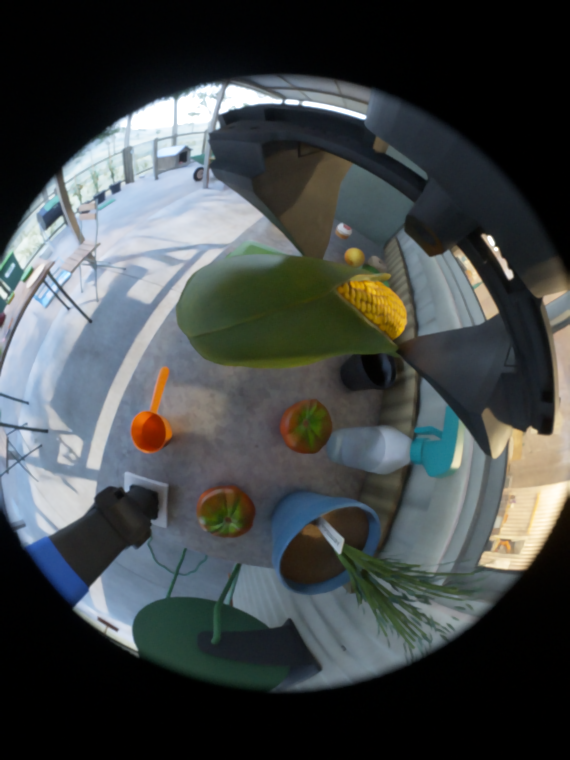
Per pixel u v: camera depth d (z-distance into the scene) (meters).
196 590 0.689
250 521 0.225
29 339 0.578
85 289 0.954
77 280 0.922
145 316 1.115
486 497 0.115
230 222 1.605
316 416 0.289
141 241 1.239
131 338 1.049
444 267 0.323
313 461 0.328
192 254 1.358
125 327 1.047
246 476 0.289
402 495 0.263
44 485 0.431
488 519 0.090
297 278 0.063
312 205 0.054
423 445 0.164
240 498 0.234
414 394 0.315
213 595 0.709
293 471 0.313
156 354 0.293
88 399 0.844
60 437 0.665
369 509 0.188
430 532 0.160
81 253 0.589
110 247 1.111
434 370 0.061
